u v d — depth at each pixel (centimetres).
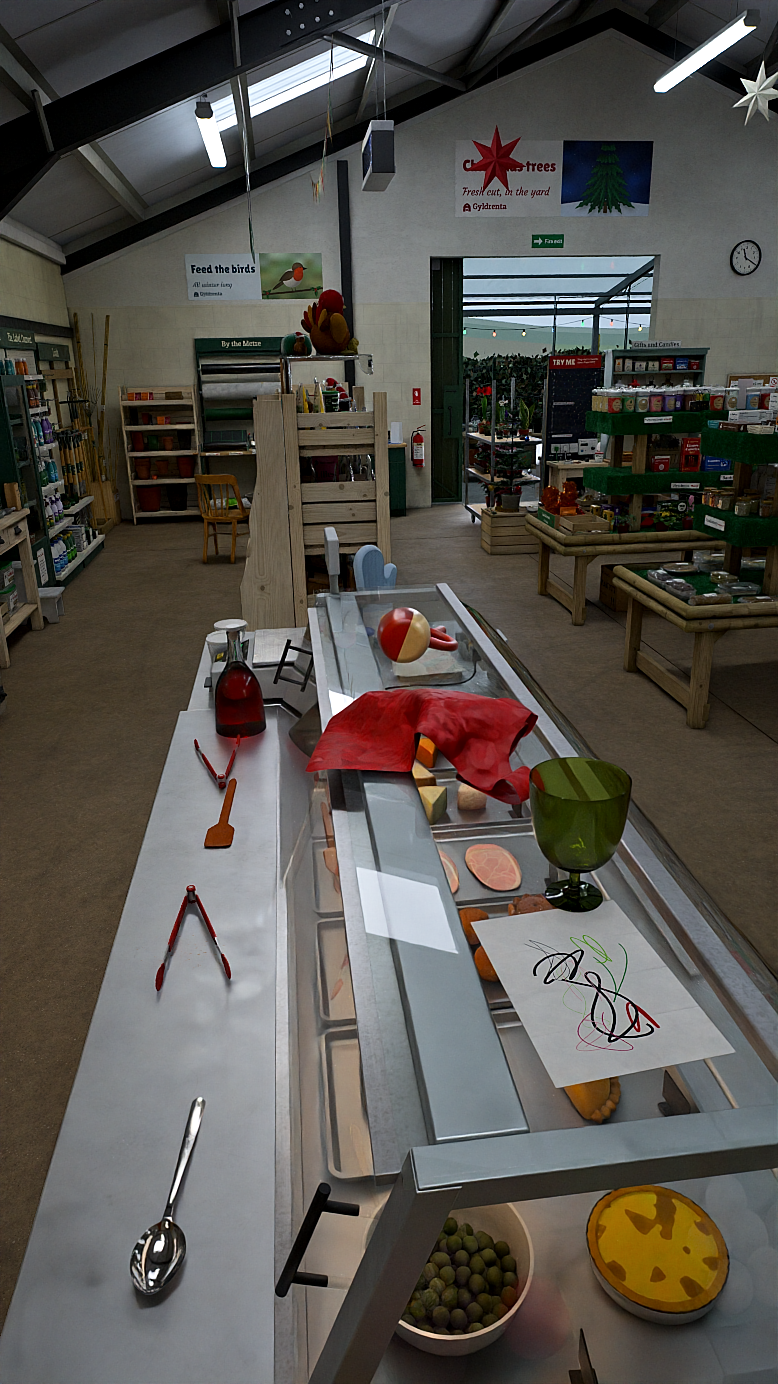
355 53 809.2
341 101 915.4
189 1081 117.3
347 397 491.0
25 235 838.9
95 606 707.4
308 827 196.3
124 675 546.5
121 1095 115.3
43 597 653.4
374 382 1090.7
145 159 814.4
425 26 790.0
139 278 1019.5
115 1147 107.6
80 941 292.9
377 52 710.4
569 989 84.3
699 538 614.7
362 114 991.1
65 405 984.0
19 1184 205.8
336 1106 124.8
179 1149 107.1
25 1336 86.7
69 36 512.2
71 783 405.1
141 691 518.7
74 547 815.5
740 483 476.8
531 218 1049.2
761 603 430.2
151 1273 92.1
